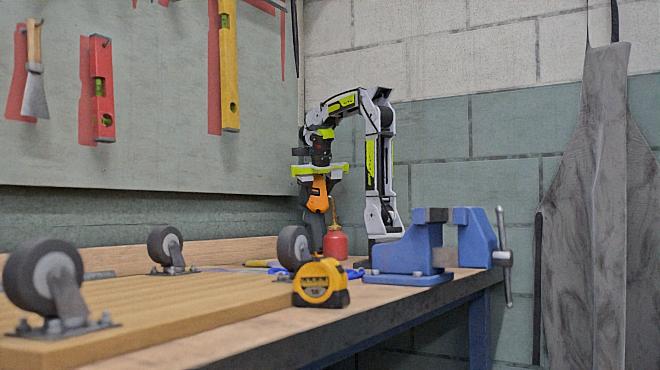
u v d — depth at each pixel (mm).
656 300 1407
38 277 531
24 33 1109
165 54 1428
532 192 1631
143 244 1366
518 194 1650
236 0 1677
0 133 1065
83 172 1215
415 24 1833
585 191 1529
